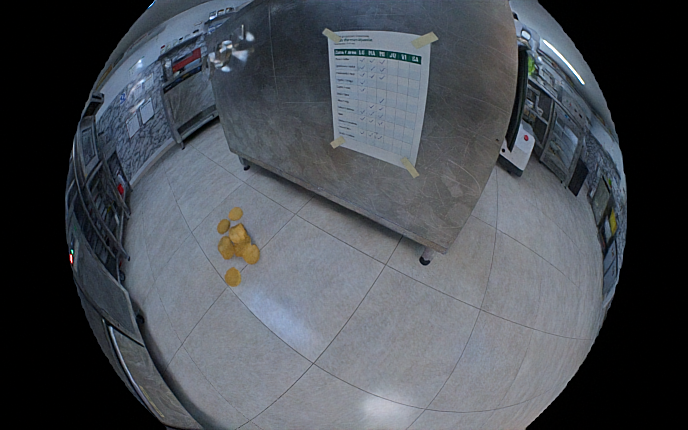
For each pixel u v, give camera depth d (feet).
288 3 0.733
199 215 2.791
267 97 1.673
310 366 1.453
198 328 1.532
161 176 3.957
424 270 2.131
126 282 1.484
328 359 1.513
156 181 3.825
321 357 1.527
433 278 2.052
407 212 1.666
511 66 0.433
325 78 1.217
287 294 1.997
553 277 1.540
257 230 2.578
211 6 2.003
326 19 0.810
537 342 0.922
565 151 2.857
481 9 0.244
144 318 1.211
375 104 1.172
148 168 4.611
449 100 0.866
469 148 0.981
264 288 2.031
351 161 1.663
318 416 0.991
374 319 1.800
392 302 1.912
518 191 2.974
